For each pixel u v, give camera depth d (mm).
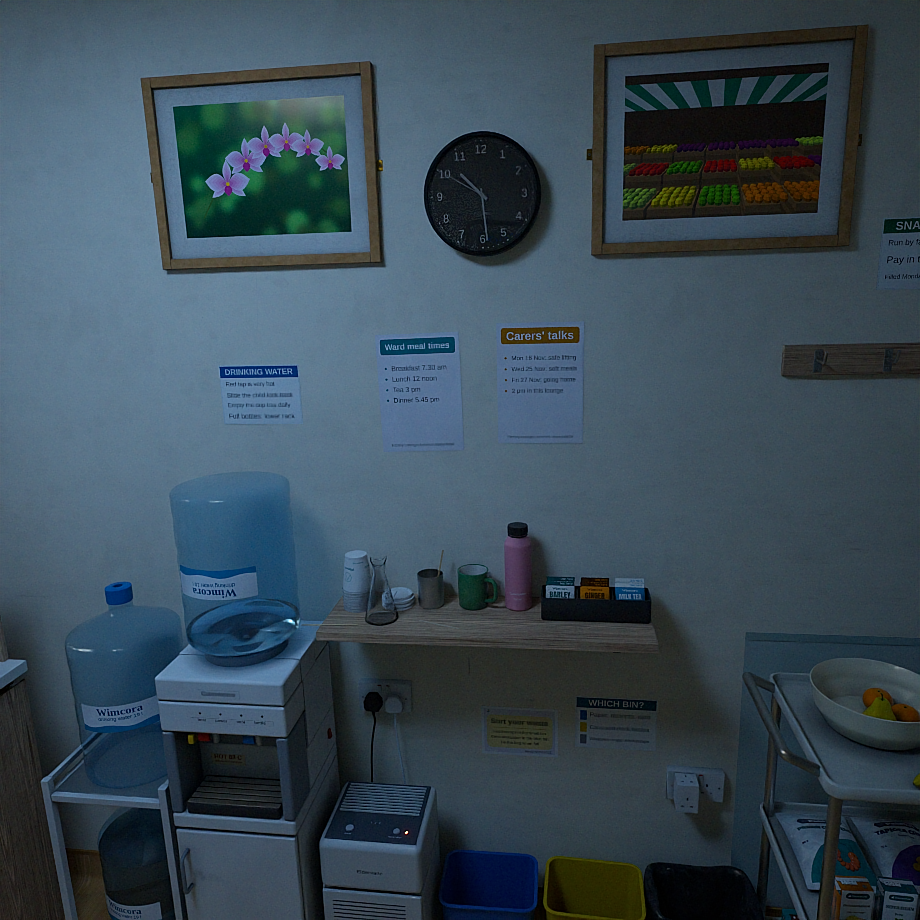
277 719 1601
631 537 1786
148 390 1869
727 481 1724
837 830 1347
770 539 1742
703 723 1873
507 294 1694
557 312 1688
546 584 1768
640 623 1689
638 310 1663
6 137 1768
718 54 1517
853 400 1645
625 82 1551
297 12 1616
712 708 1860
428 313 1728
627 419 1722
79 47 1696
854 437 1663
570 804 1979
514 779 1985
